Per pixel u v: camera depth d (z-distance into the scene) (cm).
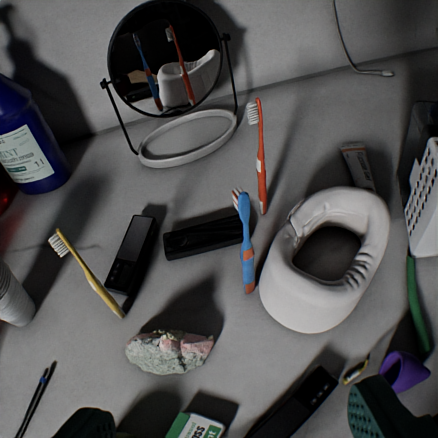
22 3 50.5
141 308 40.4
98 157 63.0
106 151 63.5
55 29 54.0
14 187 64.9
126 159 60.3
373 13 50.6
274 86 61.4
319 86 57.6
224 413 28.2
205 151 54.1
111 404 32.4
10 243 54.8
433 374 19.5
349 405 7.0
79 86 61.2
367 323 28.6
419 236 28.4
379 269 32.2
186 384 31.9
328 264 35.7
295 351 30.3
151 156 57.6
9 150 53.9
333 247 36.9
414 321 24.8
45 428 31.4
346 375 25.7
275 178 47.4
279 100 58.4
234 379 30.6
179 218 48.3
